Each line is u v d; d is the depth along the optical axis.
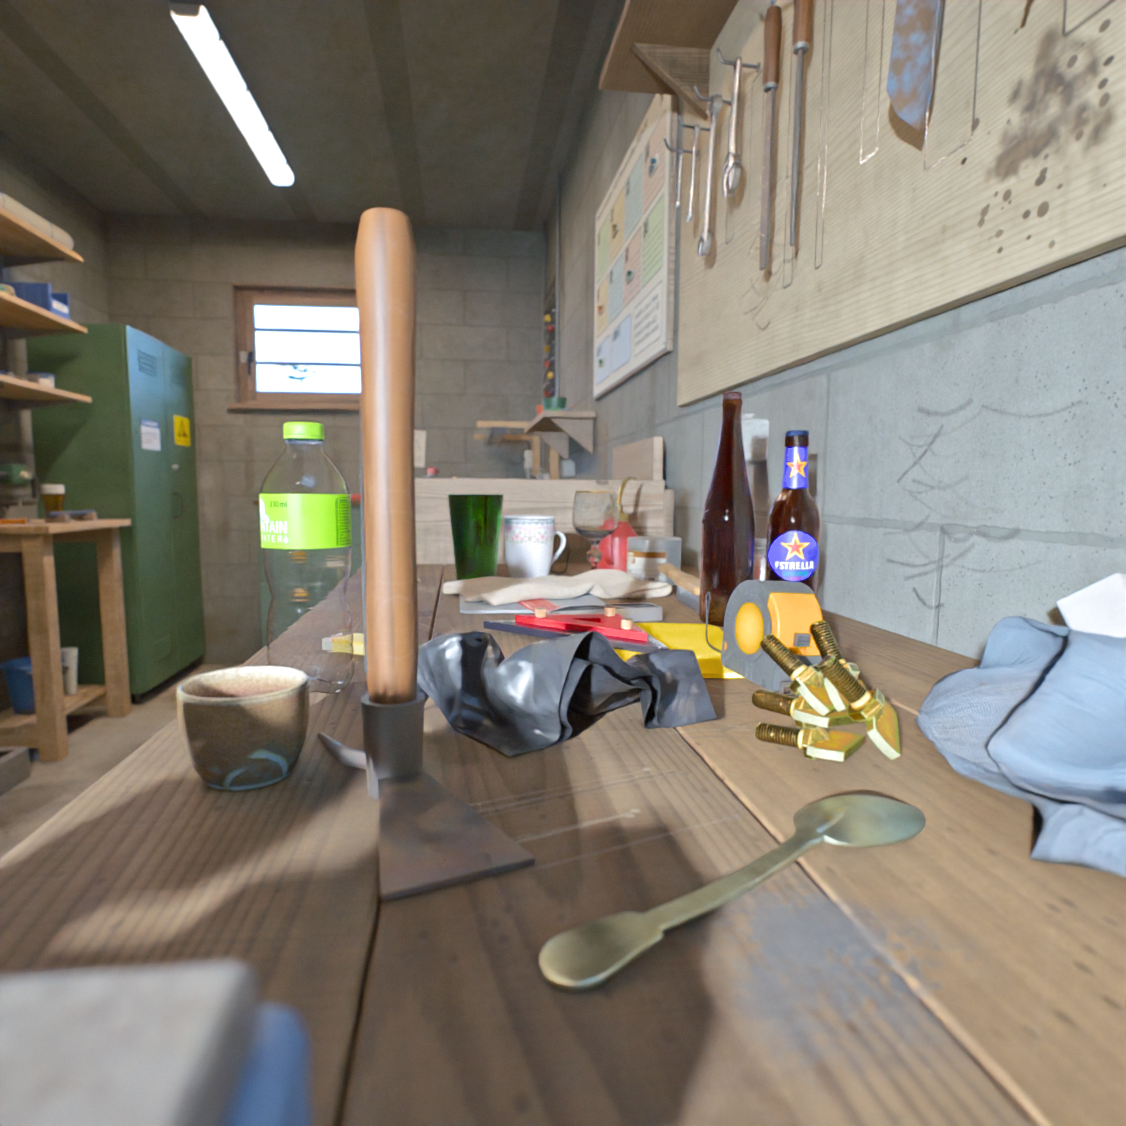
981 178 0.635
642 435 1.933
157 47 2.414
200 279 3.963
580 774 0.392
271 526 0.512
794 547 0.813
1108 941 0.244
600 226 2.386
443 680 0.468
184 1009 0.090
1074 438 0.568
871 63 0.802
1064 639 0.384
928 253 0.709
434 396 4.196
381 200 3.710
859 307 0.835
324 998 0.216
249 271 3.990
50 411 3.196
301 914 0.259
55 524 2.686
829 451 0.953
